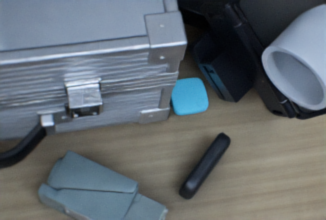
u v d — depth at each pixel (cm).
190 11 70.1
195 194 66.4
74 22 51.4
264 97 68.4
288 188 68.2
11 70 50.6
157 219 61.1
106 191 60.9
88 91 55.0
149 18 52.3
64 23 51.2
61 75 53.2
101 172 61.4
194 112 68.9
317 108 59.8
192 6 70.1
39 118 60.3
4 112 57.9
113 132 67.2
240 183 67.6
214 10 62.7
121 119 65.6
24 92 54.7
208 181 67.1
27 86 54.1
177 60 54.7
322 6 58.6
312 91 61.9
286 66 62.5
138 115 65.8
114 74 55.2
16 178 64.0
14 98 55.3
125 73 55.7
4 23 50.4
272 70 61.3
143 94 60.7
